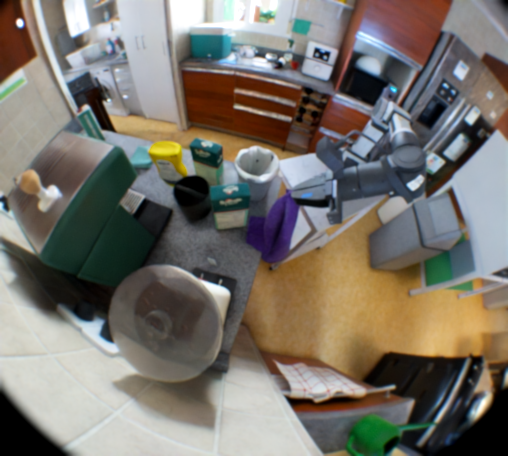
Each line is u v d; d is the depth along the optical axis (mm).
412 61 766
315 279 1269
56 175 205
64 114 585
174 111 1845
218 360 275
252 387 215
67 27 1190
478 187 702
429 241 786
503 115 486
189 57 1448
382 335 996
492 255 463
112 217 280
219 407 134
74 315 163
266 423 111
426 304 1115
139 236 383
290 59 1522
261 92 1485
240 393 185
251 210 577
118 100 1926
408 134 235
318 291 1218
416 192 211
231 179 636
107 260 281
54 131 558
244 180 499
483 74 398
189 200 550
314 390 370
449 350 750
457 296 1113
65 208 179
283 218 431
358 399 314
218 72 1391
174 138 1960
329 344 985
